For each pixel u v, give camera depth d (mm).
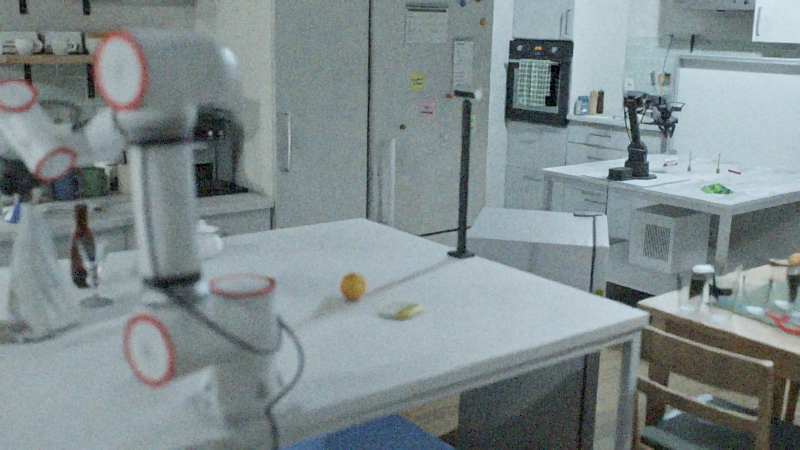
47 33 3050
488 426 2940
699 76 5278
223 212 2990
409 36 3298
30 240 1825
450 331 1932
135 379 1640
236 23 3175
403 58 3304
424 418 3453
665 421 2440
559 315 2055
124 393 1578
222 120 3118
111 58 1277
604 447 3250
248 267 2389
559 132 6316
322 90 3143
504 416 2921
